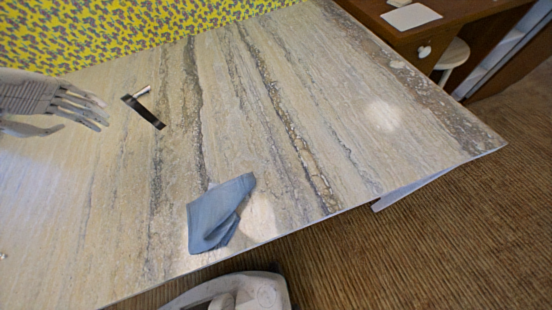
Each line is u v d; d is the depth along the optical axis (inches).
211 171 17.35
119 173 18.43
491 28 34.40
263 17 30.96
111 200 17.02
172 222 15.35
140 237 15.04
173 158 18.60
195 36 30.36
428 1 27.10
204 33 30.52
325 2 31.11
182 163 18.17
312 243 39.13
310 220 14.21
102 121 15.28
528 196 38.94
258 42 27.36
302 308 34.03
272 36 27.74
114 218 16.11
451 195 40.73
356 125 18.08
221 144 18.79
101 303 13.04
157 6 26.37
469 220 37.98
